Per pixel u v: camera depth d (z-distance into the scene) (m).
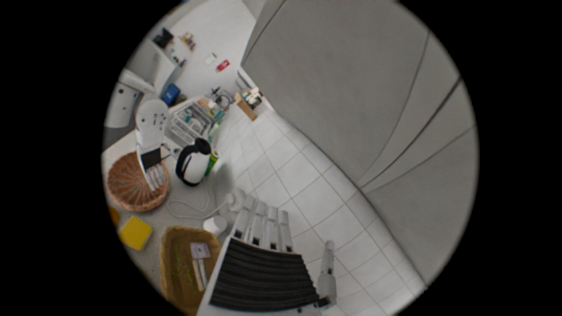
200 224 0.194
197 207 0.238
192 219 0.174
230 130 0.668
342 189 0.209
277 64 0.098
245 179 0.355
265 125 0.455
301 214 0.222
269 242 0.075
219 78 1.205
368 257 0.080
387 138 0.050
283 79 0.132
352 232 0.144
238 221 0.081
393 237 0.071
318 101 0.114
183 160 0.173
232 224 0.284
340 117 0.100
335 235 0.160
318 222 0.195
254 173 0.348
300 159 0.296
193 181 0.265
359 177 0.155
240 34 0.579
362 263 0.077
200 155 0.257
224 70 1.131
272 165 0.329
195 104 0.575
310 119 0.189
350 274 0.070
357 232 0.138
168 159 0.179
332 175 0.236
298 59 0.065
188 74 0.596
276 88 0.194
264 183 0.311
